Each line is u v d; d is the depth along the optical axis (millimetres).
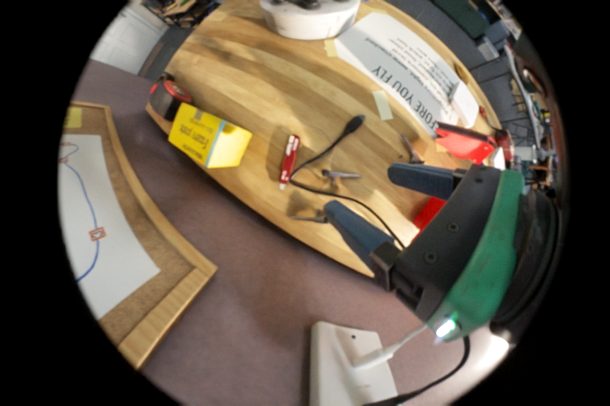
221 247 111
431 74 153
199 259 74
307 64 156
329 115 165
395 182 116
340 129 168
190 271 63
